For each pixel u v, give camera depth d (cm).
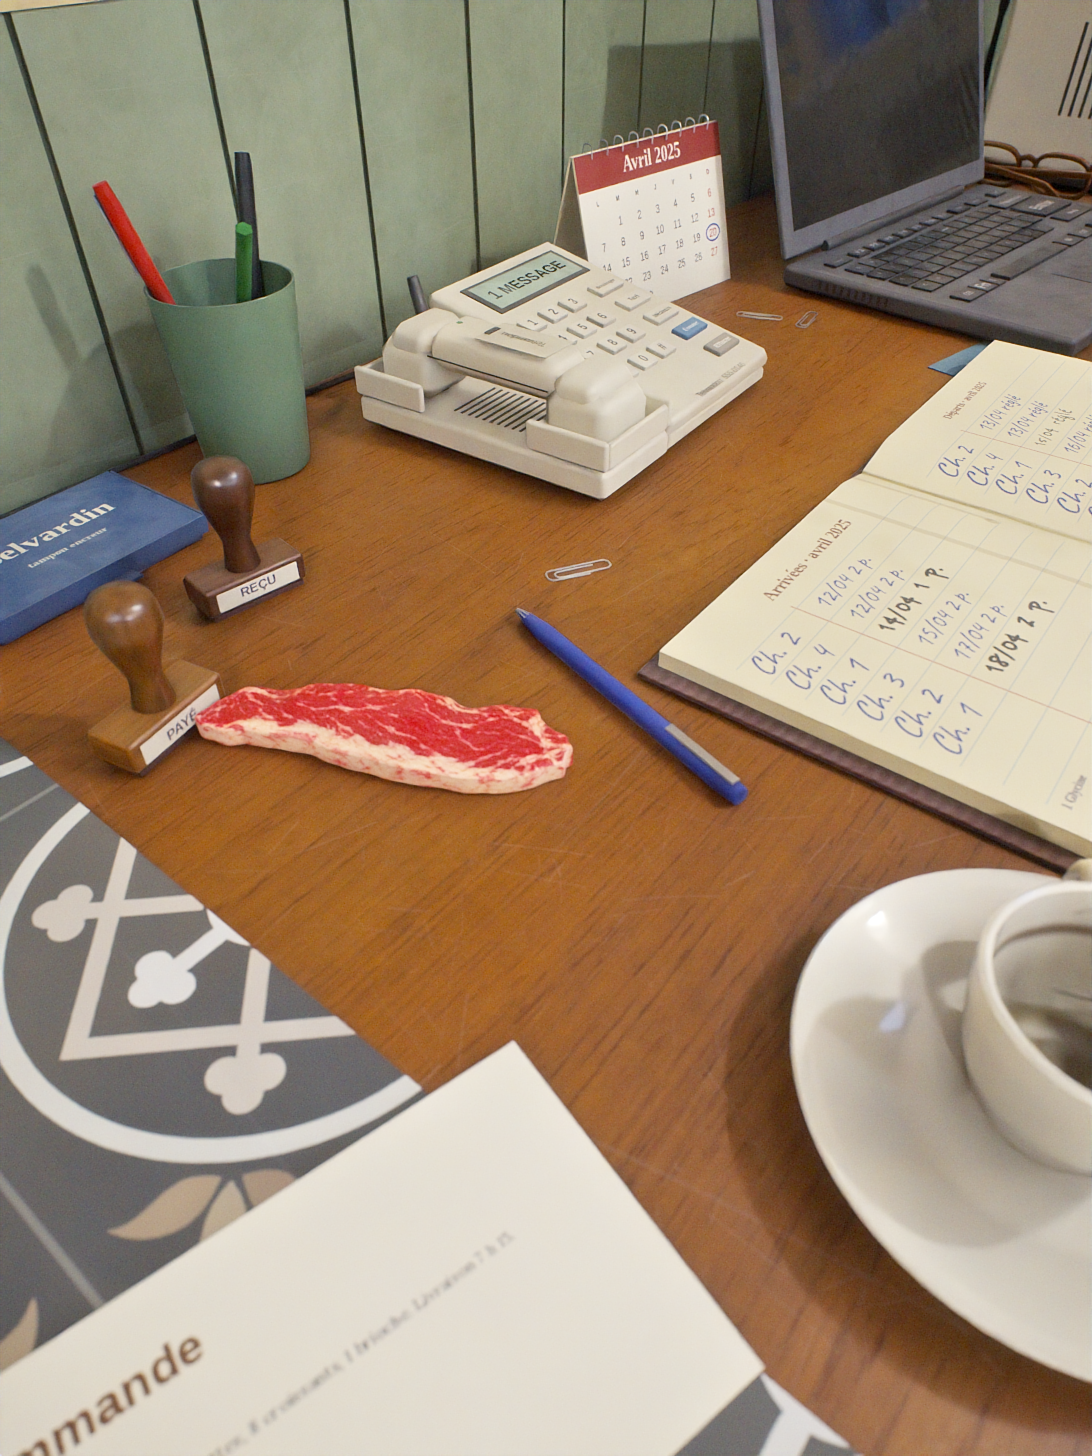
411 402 53.3
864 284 69.3
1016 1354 22.1
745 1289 23.2
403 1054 27.7
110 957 30.0
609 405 48.3
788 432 56.1
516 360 49.9
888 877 32.2
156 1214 24.4
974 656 39.0
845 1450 20.7
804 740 36.6
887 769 35.4
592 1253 23.5
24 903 31.5
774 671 38.3
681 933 30.6
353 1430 20.9
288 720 36.7
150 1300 22.8
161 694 35.7
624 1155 25.5
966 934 29.1
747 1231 24.1
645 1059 27.5
